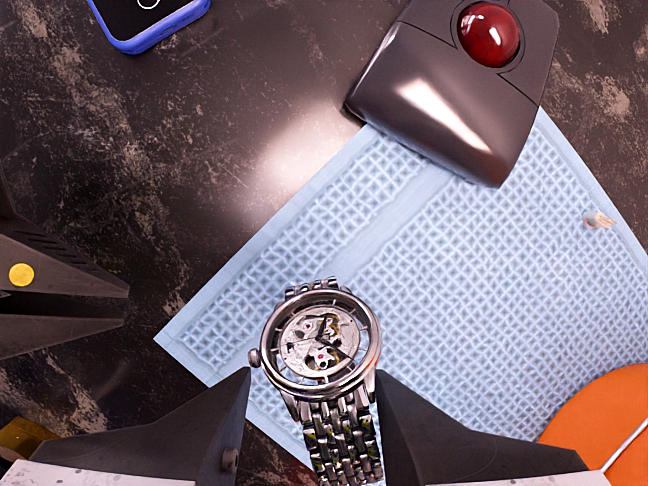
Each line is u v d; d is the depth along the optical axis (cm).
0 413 25.1
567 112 25.5
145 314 25.0
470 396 27.4
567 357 27.7
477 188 25.3
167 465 7.1
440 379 27.0
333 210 24.8
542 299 26.8
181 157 23.9
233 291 24.9
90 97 22.9
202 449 7.7
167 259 24.6
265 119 24.0
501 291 26.5
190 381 25.8
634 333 28.0
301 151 24.4
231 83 23.5
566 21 24.6
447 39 20.6
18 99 22.5
